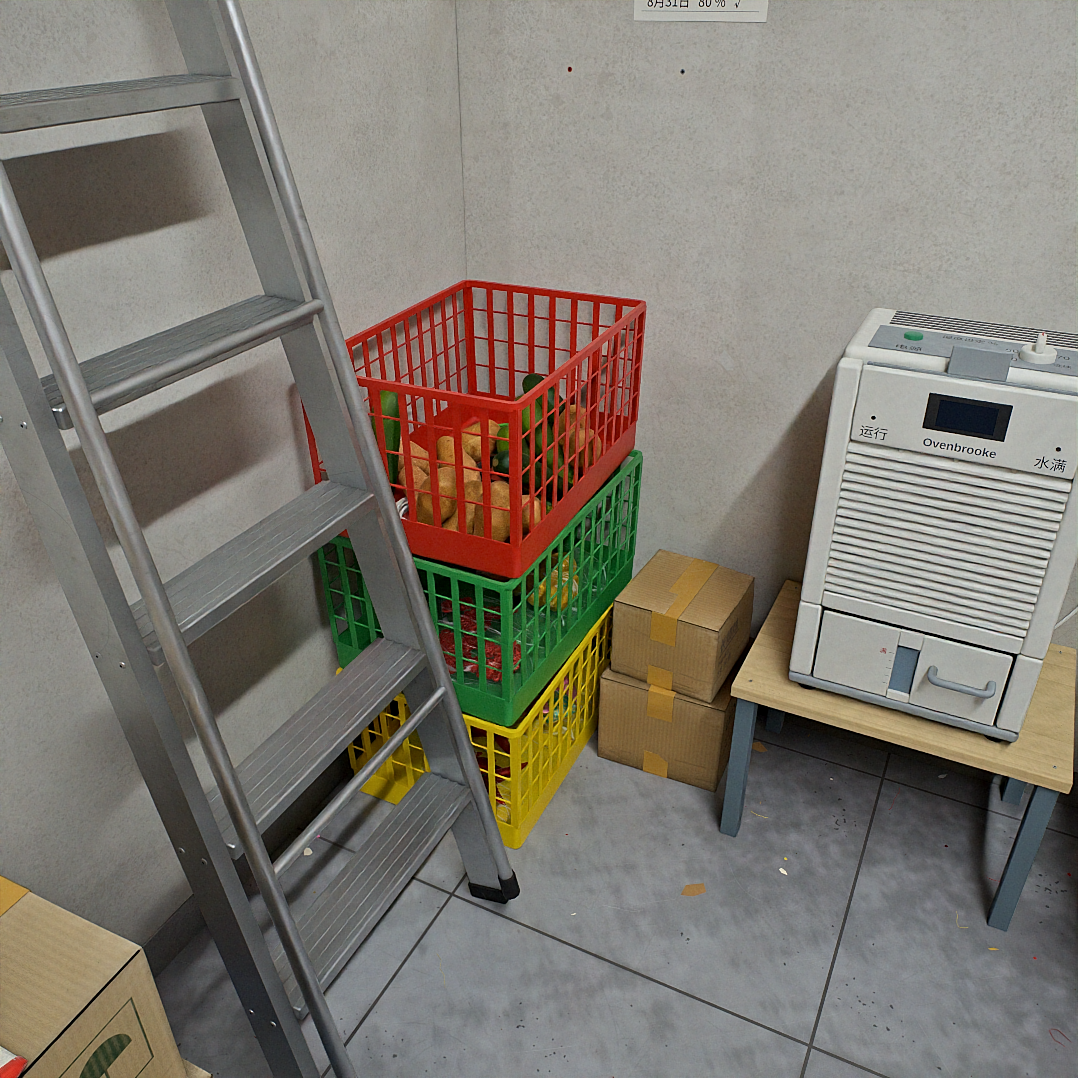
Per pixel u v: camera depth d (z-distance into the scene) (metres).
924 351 1.237
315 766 1.148
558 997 1.428
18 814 1.161
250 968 1.092
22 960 0.784
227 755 0.988
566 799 1.778
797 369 1.615
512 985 1.445
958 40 1.298
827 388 1.606
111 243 1.100
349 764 1.834
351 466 1.230
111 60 1.045
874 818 1.731
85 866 1.280
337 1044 1.143
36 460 0.859
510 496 1.325
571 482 1.589
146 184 1.125
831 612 1.424
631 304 1.662
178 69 1.128
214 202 1.225
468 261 1.809
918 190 1.406
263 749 1.168
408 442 1.356
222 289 1.272
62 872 1.245
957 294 1.447
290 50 1.283
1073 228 1.338
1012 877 1.464
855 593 1.389
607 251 1.673
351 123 1.429
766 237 1.538
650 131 1.545
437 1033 1.379
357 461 1.221
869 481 1.301
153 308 1.176
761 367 1.642
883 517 1.321
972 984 1.438
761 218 1.528
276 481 1.461
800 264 1.533
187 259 1.207
